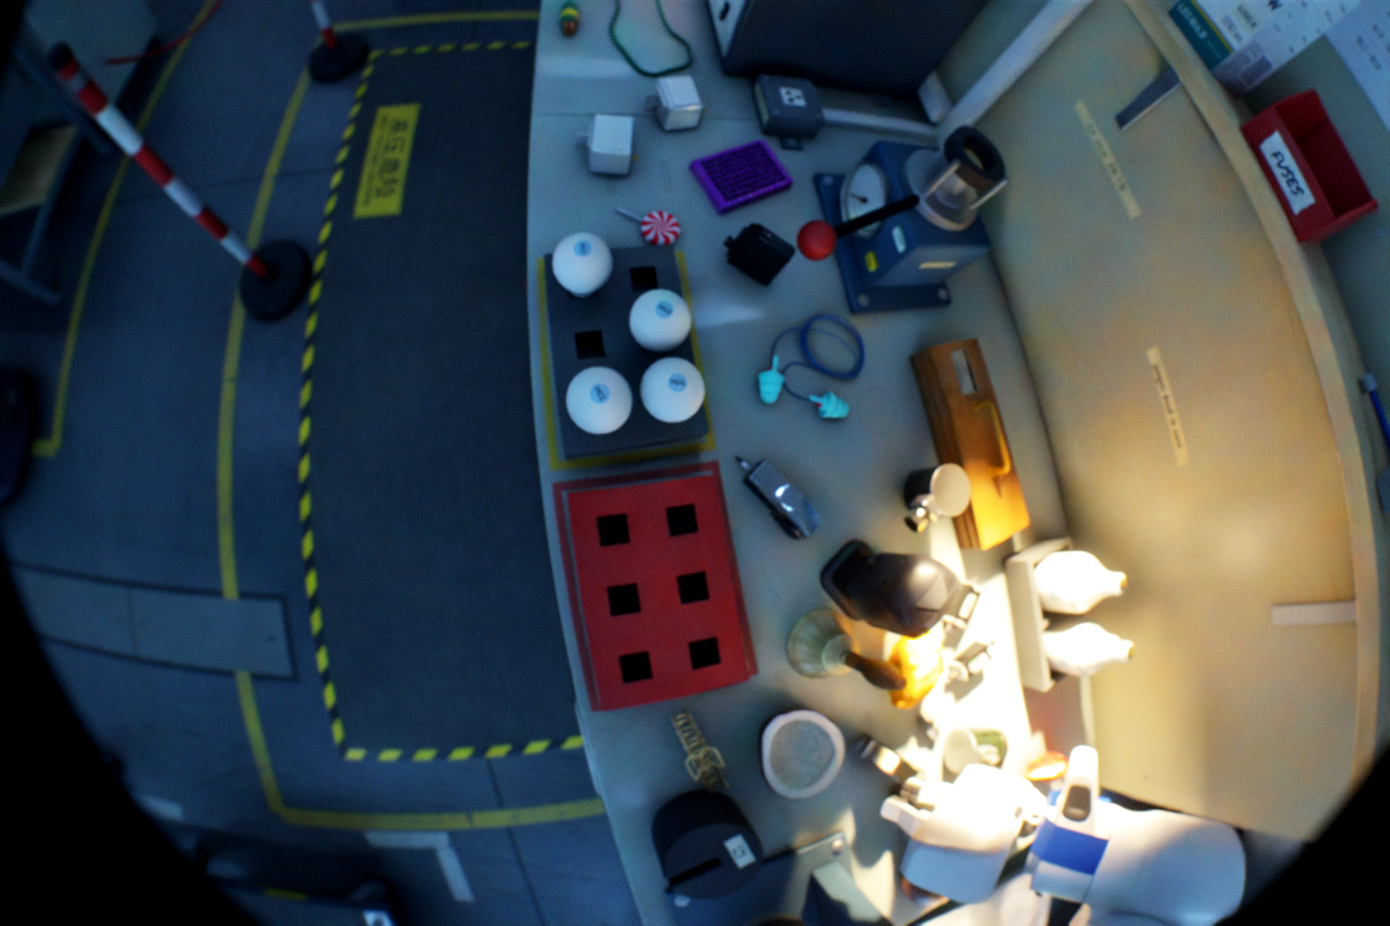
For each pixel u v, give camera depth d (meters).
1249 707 0.297
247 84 1.220
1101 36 0.514
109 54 0.817
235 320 0.990
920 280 0.658
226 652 0.677
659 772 0.373
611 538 0.450
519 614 1.005
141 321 0.854
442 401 1.136
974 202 0.570
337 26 1.425
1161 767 0.380
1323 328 0.203
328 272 1.137
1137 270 0.522
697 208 0.633
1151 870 0.143
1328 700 0.208
